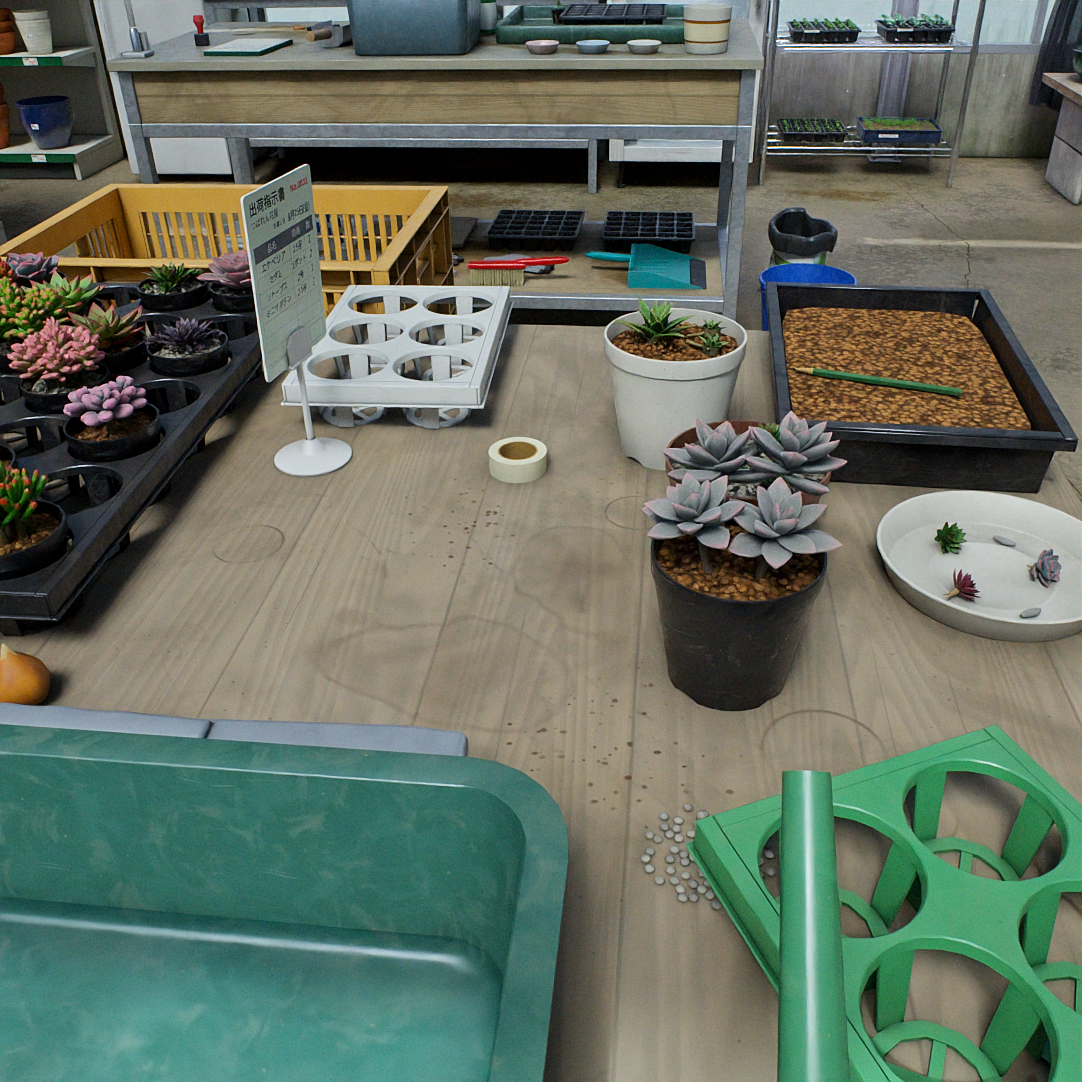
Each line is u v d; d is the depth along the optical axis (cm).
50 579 68.5
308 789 45.8
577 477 89.0
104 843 48.8
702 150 430.8
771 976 45.1
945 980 48.6
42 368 89.0
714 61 244.2
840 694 65.4
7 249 130.0
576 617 72.6
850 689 65.8
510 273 292.4
